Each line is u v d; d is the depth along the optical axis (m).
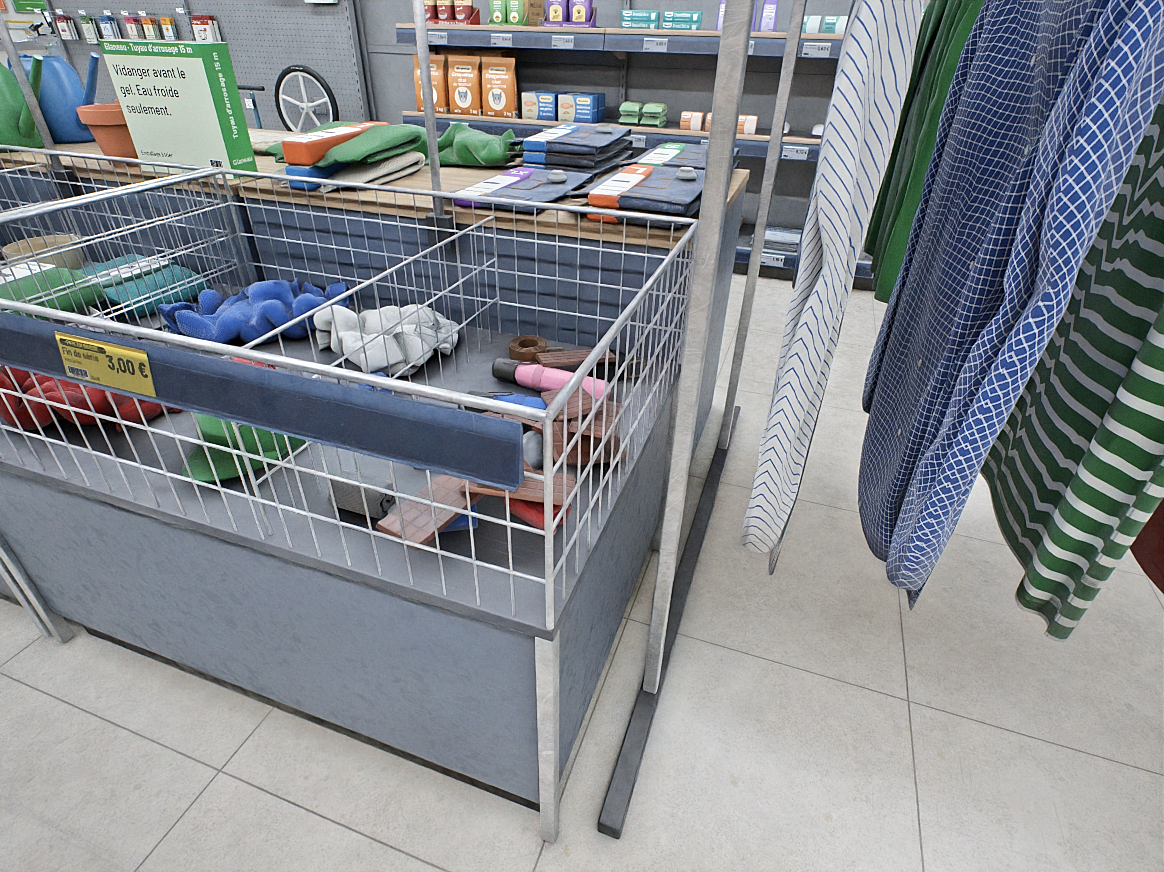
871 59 0.438
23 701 1.255
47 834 1.053
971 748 1.208
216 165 1.616
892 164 1.570
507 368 1.245
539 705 0.849
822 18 3.194
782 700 1.287
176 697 1.268
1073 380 0.673
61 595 1.259
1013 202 0.527
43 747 1.177
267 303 1.354
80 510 1.042
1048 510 0.700
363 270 1.581
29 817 1.075
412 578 0.825
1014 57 0.664
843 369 2.541
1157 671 1.362
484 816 1.089
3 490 1.103
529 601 0.796
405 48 4.083
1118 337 0.614
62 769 1.144
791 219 3.726
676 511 0.996
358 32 4.140
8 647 1.361
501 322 1.519
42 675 1.305
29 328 0.795
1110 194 0.446
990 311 0.561
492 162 1.770
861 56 0.437
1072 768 1.179
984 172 0.682
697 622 1.451
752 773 1.160
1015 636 1.434
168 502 0.945
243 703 1.260
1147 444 0.557
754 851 1.051
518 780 1.003
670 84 3.580
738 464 1.977
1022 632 1.444
